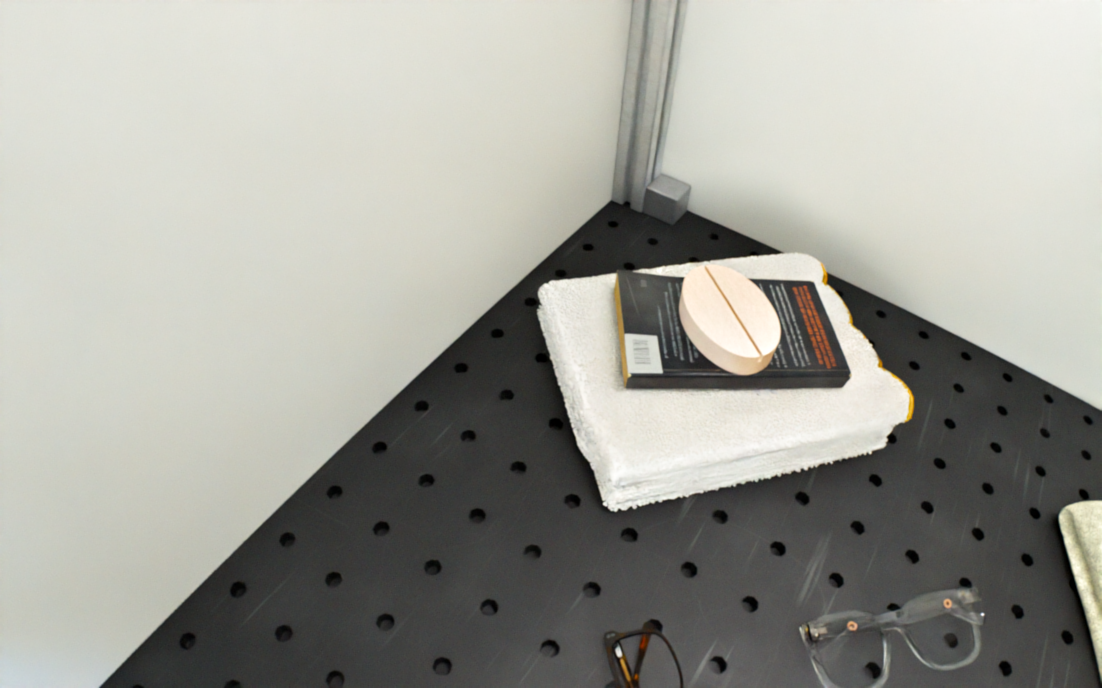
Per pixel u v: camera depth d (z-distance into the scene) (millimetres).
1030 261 533
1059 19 401
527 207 585
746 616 424
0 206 204
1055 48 416
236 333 353
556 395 547
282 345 392
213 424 365
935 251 589
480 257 555
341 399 471
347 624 403
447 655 395
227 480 395
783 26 542
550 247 663
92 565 314
